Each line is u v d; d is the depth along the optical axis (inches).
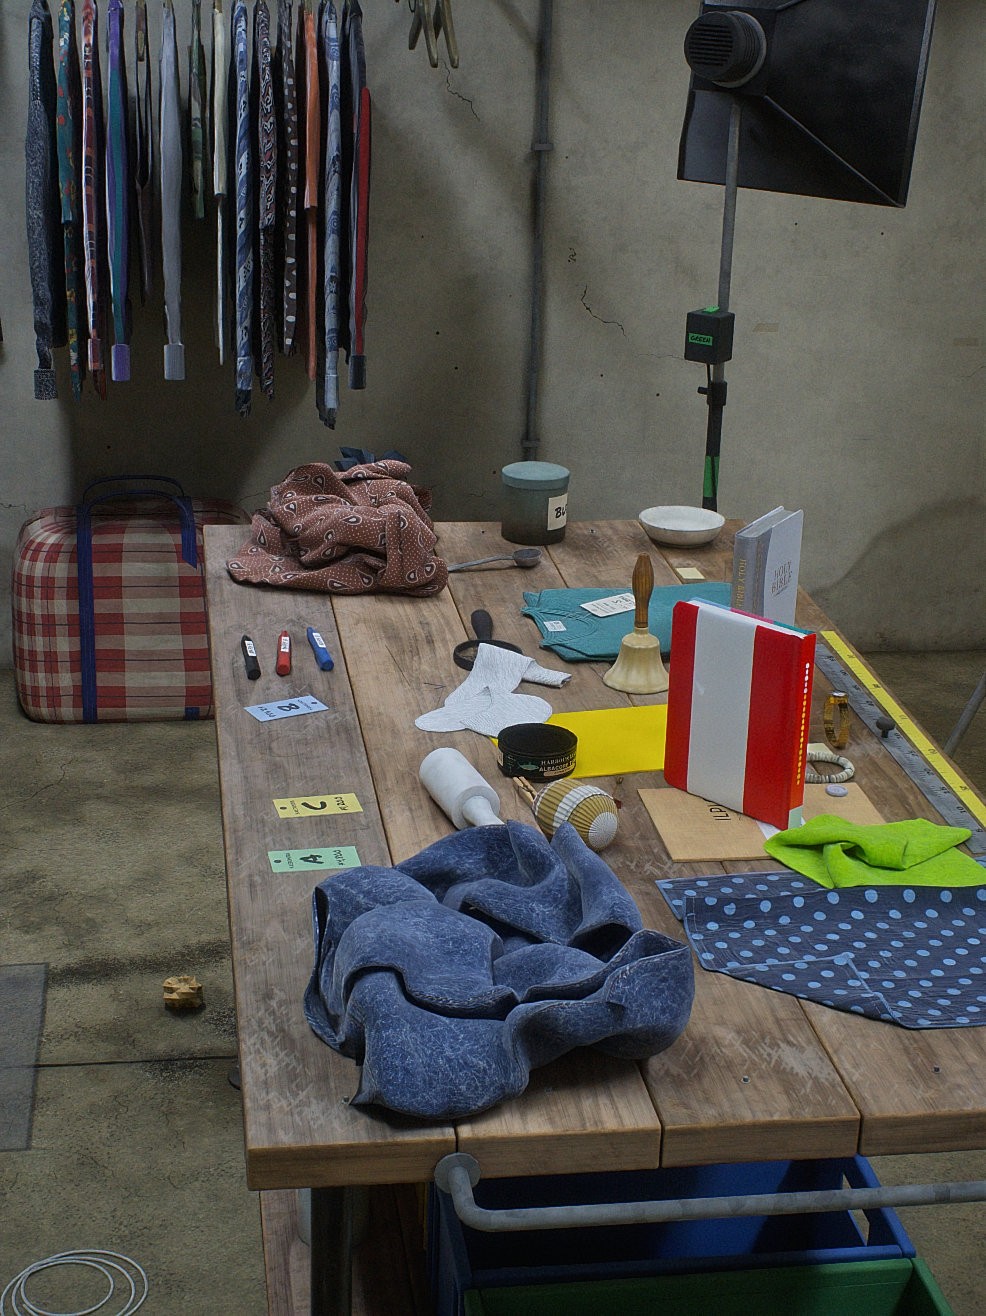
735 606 95.98
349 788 87.54
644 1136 64.84
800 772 84.00
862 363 196.10
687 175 164.06
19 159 179.05
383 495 115.62
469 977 66.56
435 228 186.13
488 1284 88.09
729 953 75.17
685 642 86.01
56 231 168.72
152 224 163.00
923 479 201.00
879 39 150.82
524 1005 64.14
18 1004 138.43
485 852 76.19
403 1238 105.96
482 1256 102.48
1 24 175.07
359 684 98.52
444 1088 64.23
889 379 197.02
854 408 197.53
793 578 99.95
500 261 187.97
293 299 164.21
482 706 95.94
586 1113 65.31
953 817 86.56
